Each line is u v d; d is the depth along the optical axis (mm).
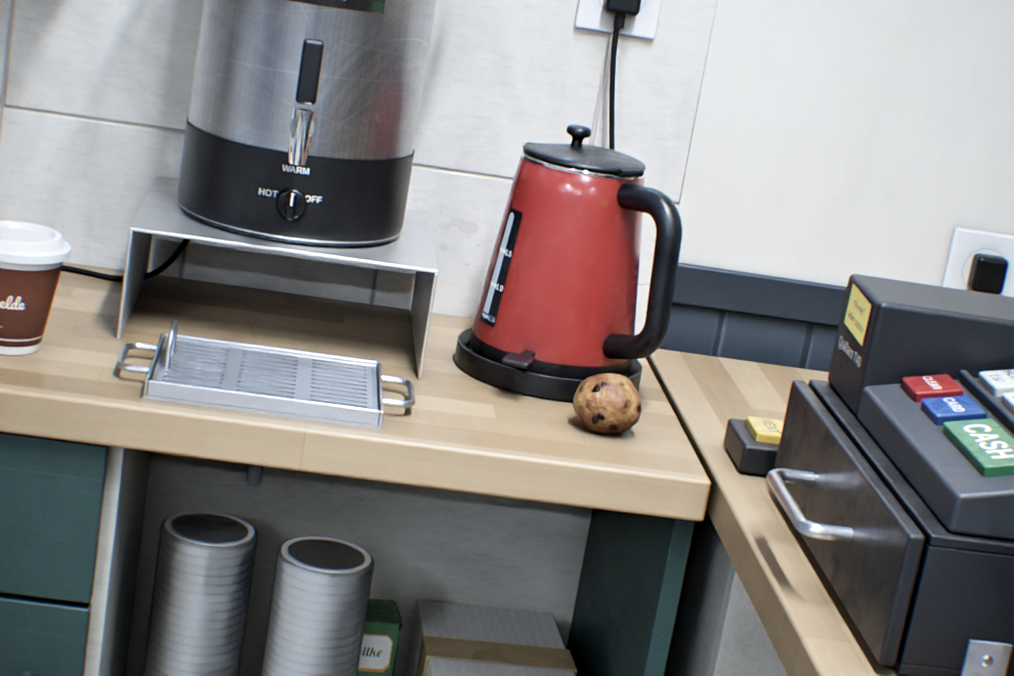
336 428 1623
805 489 1529
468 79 1995
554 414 1765
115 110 1974
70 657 1659
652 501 1650
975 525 1279
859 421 1513
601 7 1977
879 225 2072
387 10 1744
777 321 2092
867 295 1531
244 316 1914
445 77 1993
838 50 2017
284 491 2077
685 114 2023
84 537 1631
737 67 2014
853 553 1385
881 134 2045
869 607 1332
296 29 1724
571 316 1801
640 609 1784
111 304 1877
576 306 1801
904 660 1295
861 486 1388
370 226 1805
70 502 1622
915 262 2086
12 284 1640
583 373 1816
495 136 2013
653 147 2029
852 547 1389
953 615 1289
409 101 1804
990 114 2049
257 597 2107
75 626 1652
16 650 1653
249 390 1640
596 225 1791
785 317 2083
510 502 2101
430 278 1818
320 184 1764
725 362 2049
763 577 1467
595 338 1813
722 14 1998
